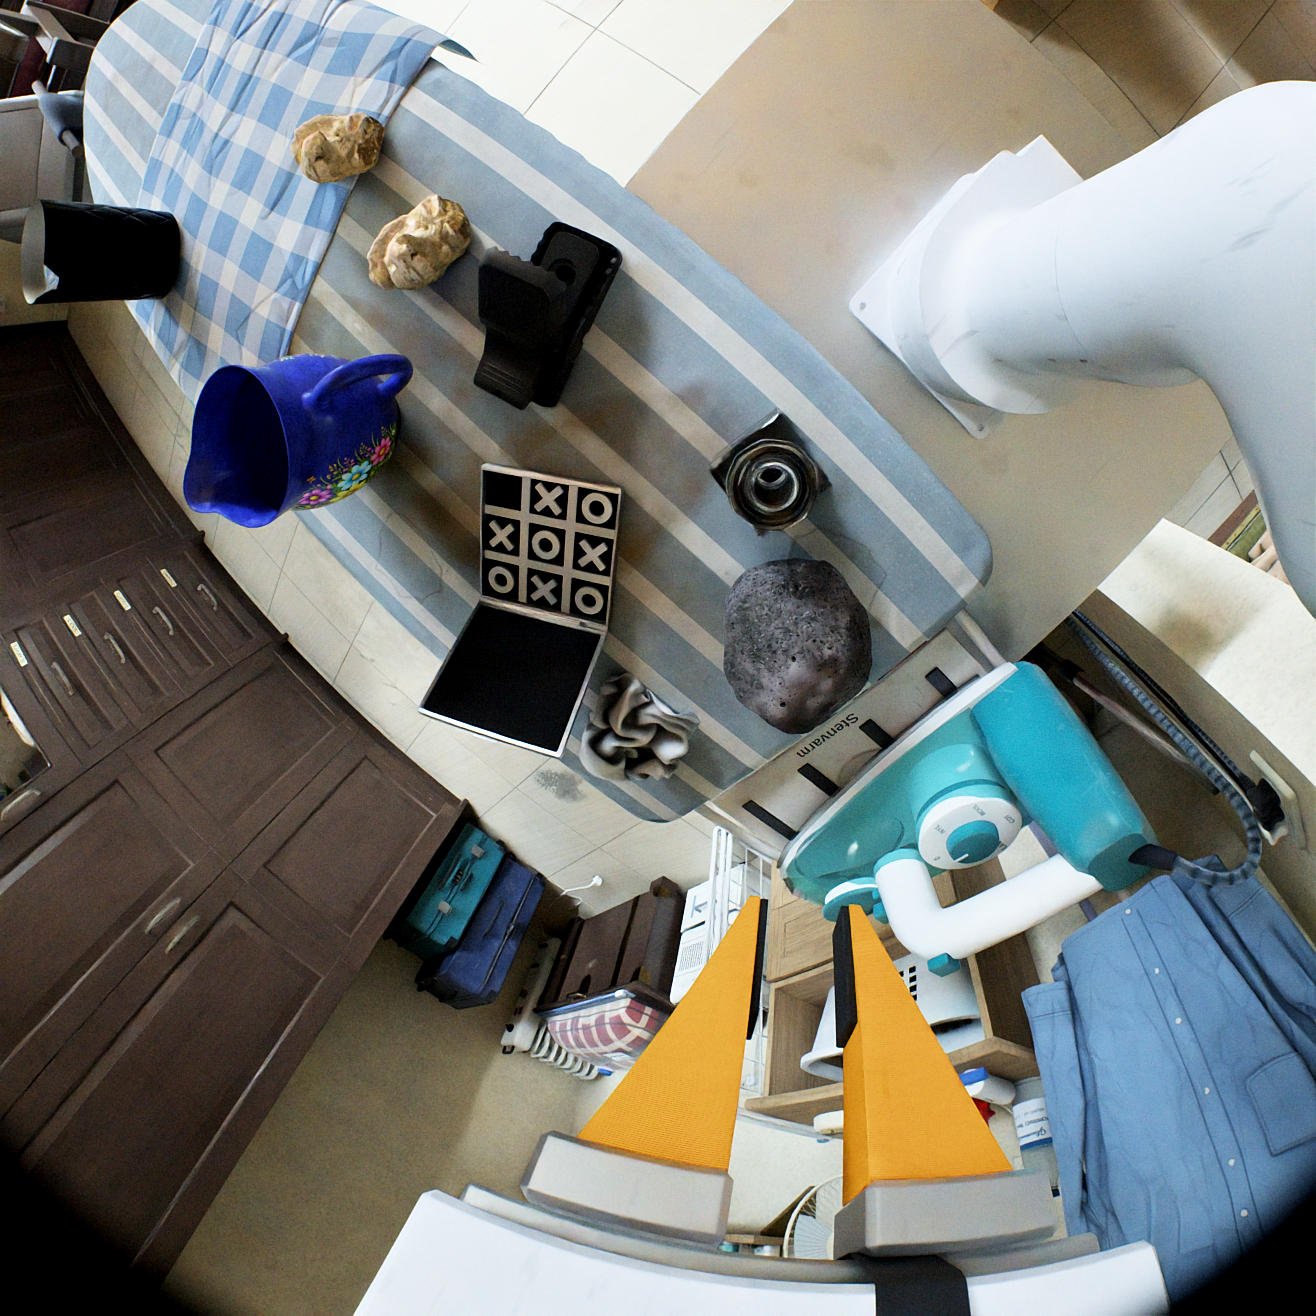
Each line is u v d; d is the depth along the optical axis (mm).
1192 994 377
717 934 1171
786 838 419
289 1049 758
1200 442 276
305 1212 584
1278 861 411
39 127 474
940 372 252
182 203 309
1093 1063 410
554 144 264
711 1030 70
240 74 262
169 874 863
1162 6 592
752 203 294
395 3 925
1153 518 302
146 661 1184
